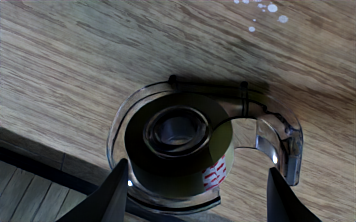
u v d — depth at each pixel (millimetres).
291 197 170
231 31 225
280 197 171
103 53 260
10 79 301
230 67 243
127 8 231
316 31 212
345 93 236
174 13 226
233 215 357
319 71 229
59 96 301
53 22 252
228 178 321
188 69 252
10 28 265
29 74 292
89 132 323
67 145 344
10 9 253
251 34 223
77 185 2154
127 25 240
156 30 237
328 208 316
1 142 2121
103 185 173
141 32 241
